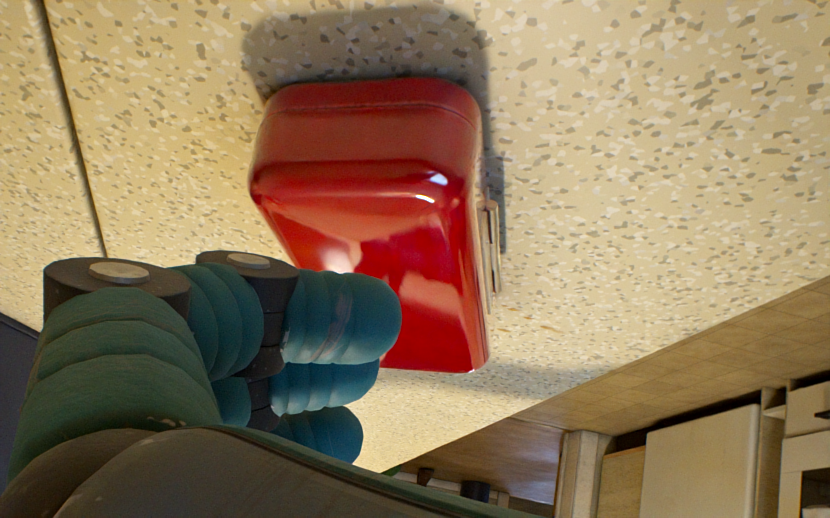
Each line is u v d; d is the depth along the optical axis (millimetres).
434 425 552
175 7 179
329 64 189
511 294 305
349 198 189
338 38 179
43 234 327
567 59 173
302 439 120
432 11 166
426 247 208
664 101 181
